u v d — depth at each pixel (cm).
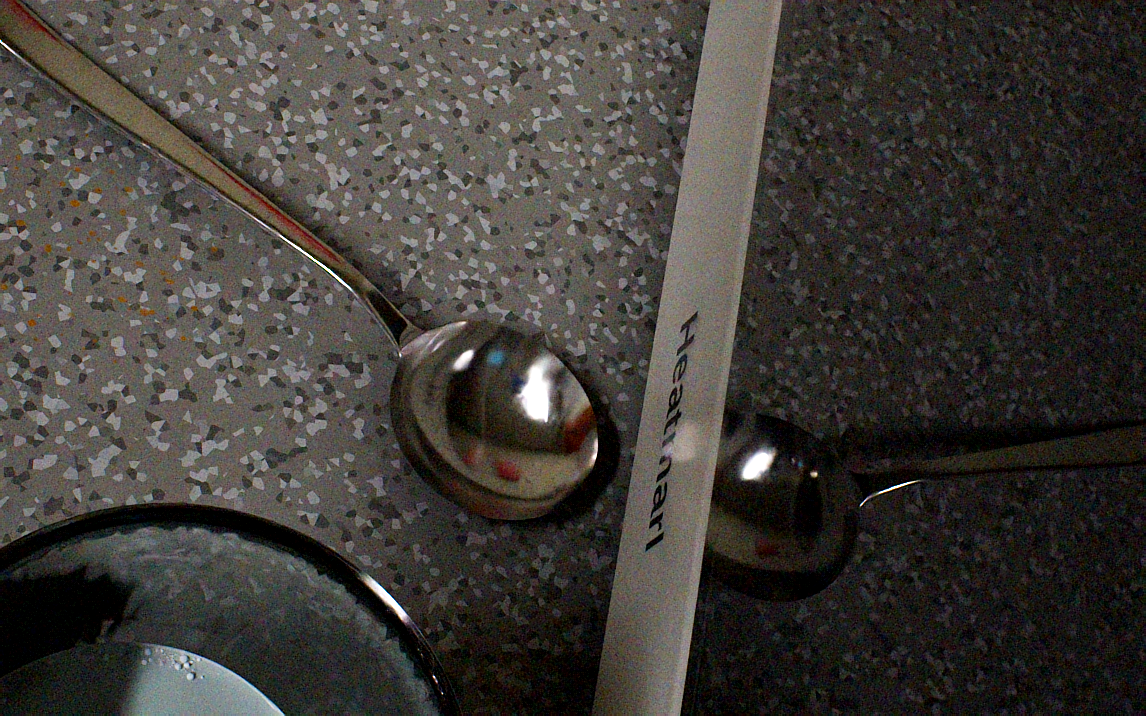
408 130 42.1
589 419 39.4
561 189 43.1
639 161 44.3
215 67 40.8
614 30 45.6
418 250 41.0
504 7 44.6
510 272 41.7
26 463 35.7
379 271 40.4
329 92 41.7
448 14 43.8
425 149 42.1
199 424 37.4
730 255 37.3
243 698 28.6
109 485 36.2
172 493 36.6
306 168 40.7
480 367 39.7
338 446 38.4
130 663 28.0
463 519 38.8
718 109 41.4
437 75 43.0
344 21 42.6
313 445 38.2
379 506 38.2
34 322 36.8
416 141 42.1
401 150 41.8
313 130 41.1
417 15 43.5
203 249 38.9
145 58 40.2
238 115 40.5
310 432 38.2
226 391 37.9
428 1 43.8
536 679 38.0
